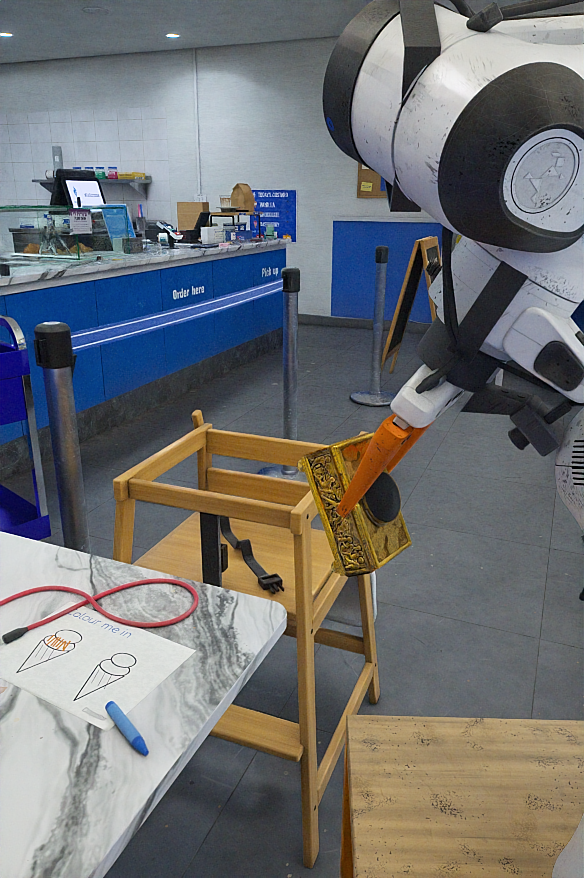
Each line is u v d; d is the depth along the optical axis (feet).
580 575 7.772
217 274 15.433
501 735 2.185
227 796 4.879
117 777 2.067
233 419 13.077
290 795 4.892
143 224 23.390
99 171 23.154
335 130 1.386
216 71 21.372
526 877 1.729
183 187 23.038
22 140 24.908
